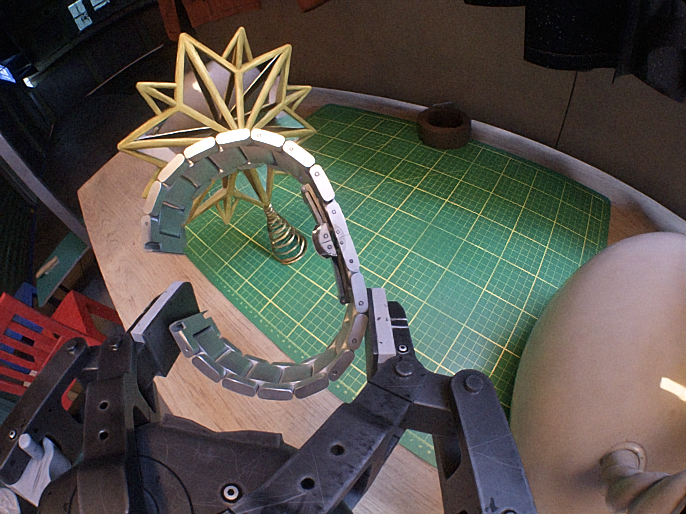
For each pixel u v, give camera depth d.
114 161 0.773
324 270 0.355
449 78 0.463
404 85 0.543
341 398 0.264
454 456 0.065
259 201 0.308
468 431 0.054
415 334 0.287
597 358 0.104
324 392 0.273
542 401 0.128
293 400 0.273
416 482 0.205
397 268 0.336
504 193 0.367
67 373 0.062
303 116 0.603
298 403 0.271
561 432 0.105
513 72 0.370
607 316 0.111
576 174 0.364
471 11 0.333
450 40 0.400
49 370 0.060
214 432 0.056
